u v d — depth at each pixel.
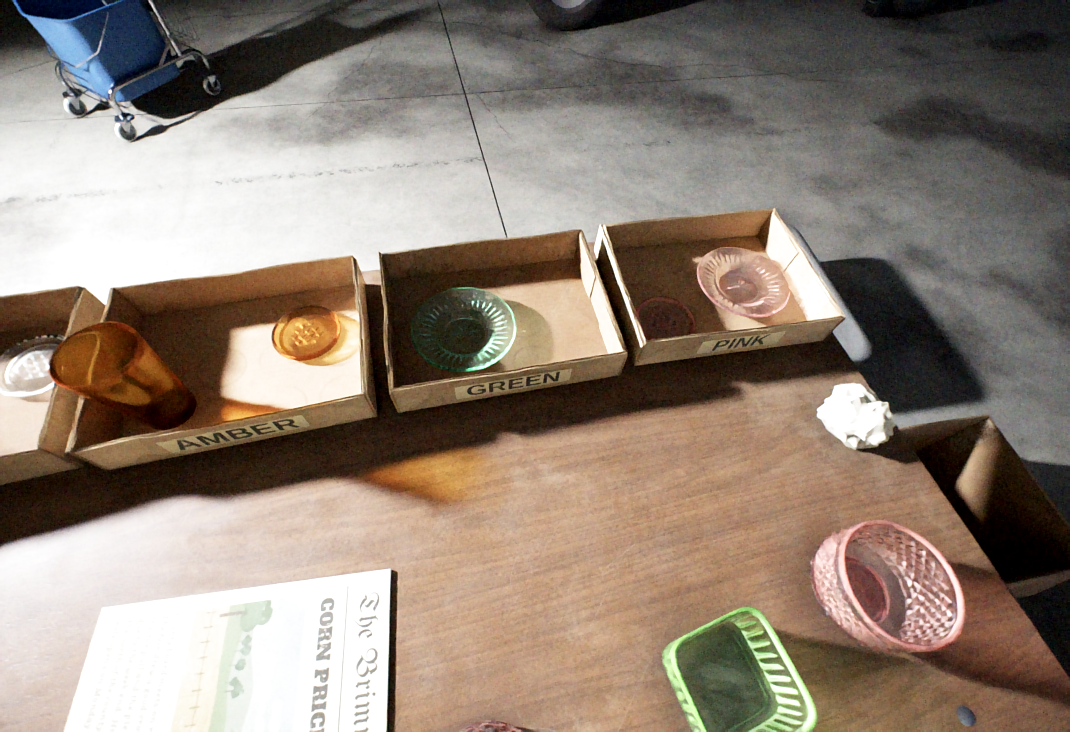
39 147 1.896
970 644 0.494
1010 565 1.157
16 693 0.419
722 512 0.550
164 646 0.442
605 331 0.649
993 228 2.050
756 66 2.672
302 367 0.608
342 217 1.807
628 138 2.214
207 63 2.073
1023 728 0.458
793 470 0.584
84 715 0.412
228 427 0.511
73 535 0.489
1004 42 3.080
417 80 2.350
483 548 0.511
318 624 0.460
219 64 2.302
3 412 0.549
